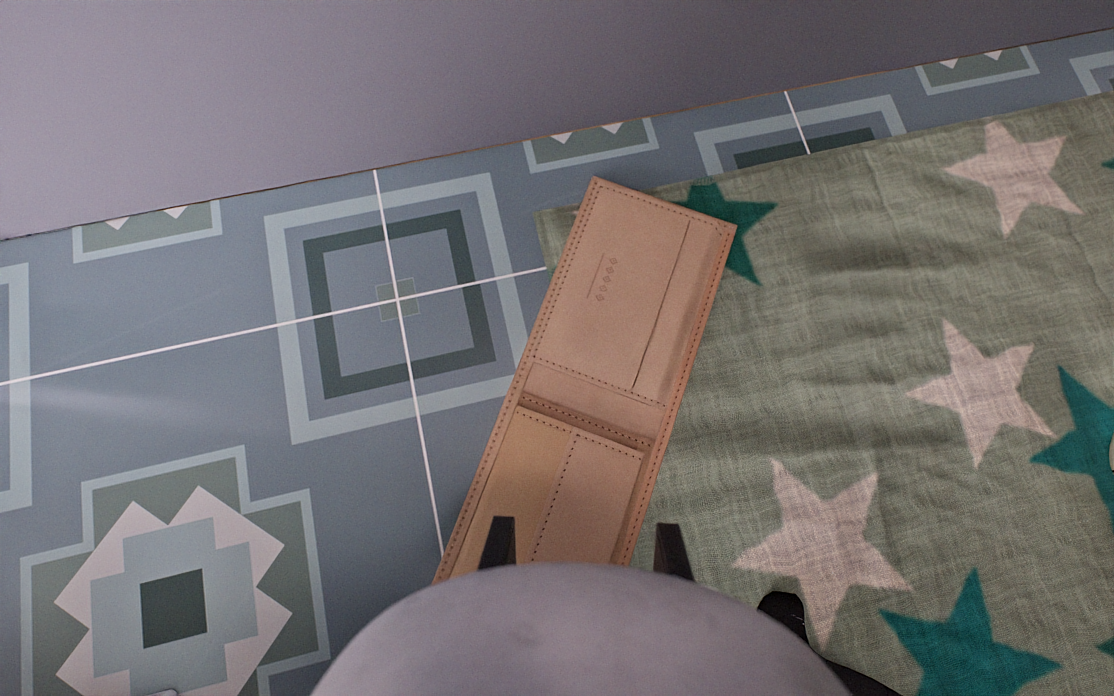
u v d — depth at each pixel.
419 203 0.200
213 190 0.191
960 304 0.197
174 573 0.168
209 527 0.171
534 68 0.169
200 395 0.181
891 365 0.190
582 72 0.176
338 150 0.186
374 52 0.147
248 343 0.185
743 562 0.173
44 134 0.148
